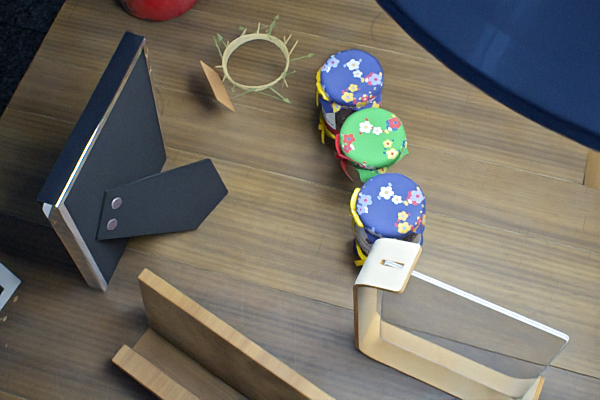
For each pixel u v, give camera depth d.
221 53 0.880
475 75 0.220
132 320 0.746
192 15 0.907
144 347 0.723
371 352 0.712
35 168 0.829
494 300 0.731
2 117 0.861
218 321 0.635
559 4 0.196
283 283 0.752
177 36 0.895
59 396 0.718
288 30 0.888
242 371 0.654
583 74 0.203
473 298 0.531
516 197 0.776
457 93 0.835
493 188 0.783
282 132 0.828
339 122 0.740
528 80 0.212
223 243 0.775
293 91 0.851
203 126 0.838
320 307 0.739
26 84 0.879
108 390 0.717
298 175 0.804
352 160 0.671
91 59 0.888
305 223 0.779
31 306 0.759
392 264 0.545
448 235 0.763
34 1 2.234
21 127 0.853
